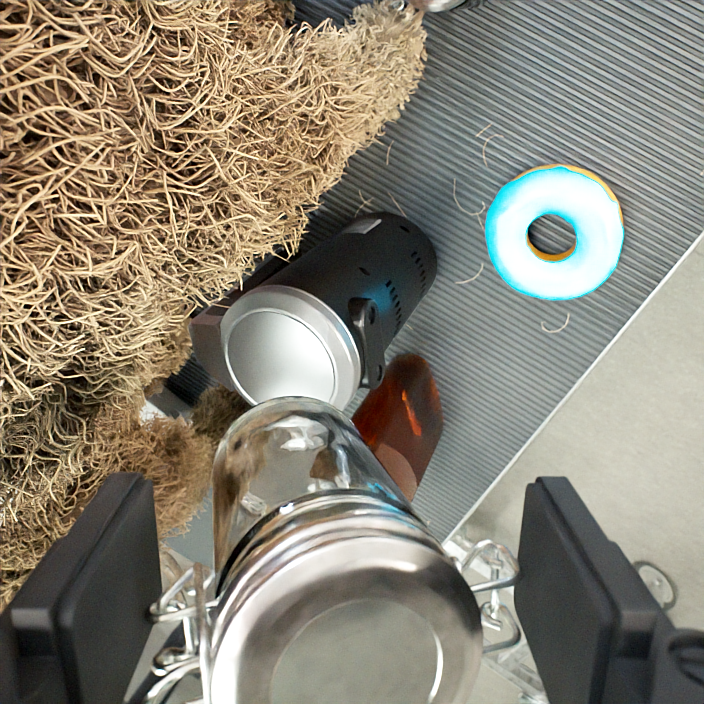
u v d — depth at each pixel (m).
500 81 0.431
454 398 0.568
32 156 0.144
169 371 0.644
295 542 0.106
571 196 0.415
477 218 0.482
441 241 0.502
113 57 0.156
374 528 0.109
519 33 0.413
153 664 0.116
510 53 0.421
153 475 0.438
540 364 0.520
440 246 0.504
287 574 0.099
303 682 0.102
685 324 1.283
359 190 0.507
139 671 2.991
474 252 0.496
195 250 0.235
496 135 0.448
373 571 0.101
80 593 0.087
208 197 0.216
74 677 0.087
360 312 0.368
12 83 0.142
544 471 1.583
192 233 0.226
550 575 0.107
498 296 0.506
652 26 0.385
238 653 0.098
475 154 0.460
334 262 0.403
